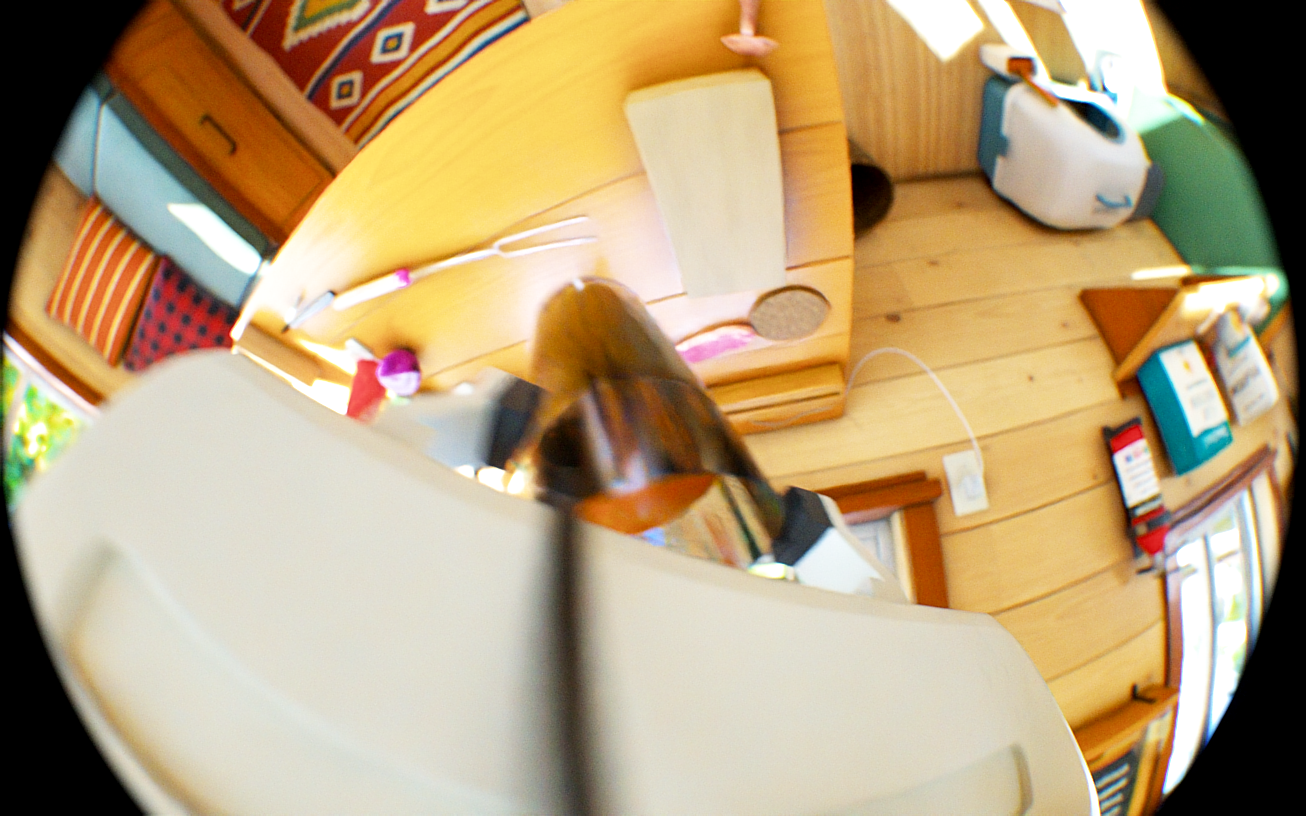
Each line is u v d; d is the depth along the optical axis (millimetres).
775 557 97
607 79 216
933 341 682
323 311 414
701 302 440
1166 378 277
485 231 340
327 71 518
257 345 420
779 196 271
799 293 410
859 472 644
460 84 204
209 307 606
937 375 650
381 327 458
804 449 708
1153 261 404
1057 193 484
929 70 566
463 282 400
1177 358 257
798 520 95
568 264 387
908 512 558
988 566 462
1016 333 596
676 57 200
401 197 289
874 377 709
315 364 523
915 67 573
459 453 77
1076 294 540
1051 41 299
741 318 463
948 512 538
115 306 313
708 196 276
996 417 559
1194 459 199
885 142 802
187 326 552
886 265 810
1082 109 395
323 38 427
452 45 576
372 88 616
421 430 60
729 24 174
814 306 427
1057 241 609
